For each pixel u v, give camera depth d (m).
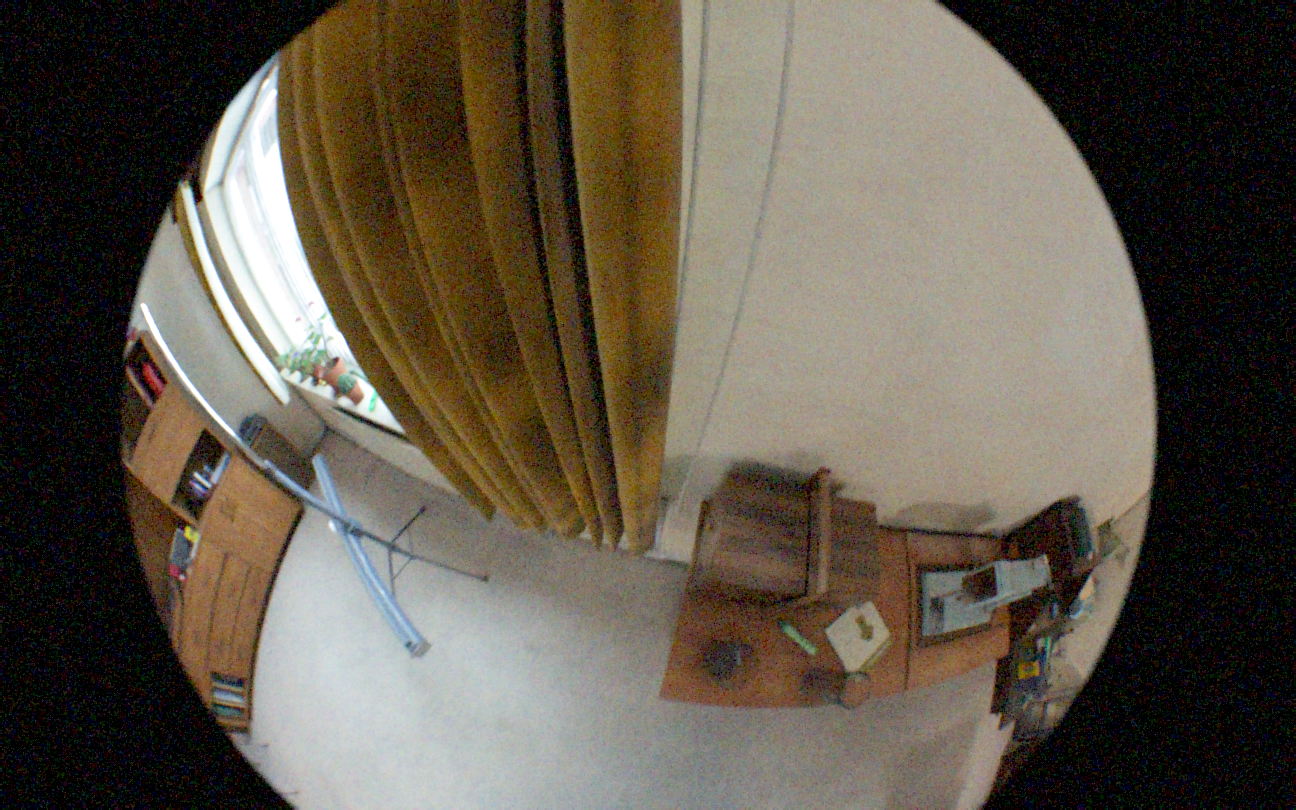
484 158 0.083
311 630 0.765
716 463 0.577
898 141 0.115
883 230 0.189
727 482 0.488
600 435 0.297
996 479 0.357
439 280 0.141
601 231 0.110
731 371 0.391
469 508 1.394
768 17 0.066
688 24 0.090
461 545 1.268
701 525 0.635
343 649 0.779
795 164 0.177
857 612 0.478
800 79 0.110
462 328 0.173
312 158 0.060
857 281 0.241
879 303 0.248
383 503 1.355
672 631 1.080
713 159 0.196
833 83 0.100
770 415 0.435
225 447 0.653
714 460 0.571
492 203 0.101
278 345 0.875
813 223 0.215
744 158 0.188
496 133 0.080
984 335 0.202
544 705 0.848
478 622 1.049
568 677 0.939
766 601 0.431
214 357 0.521
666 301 0.163
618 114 0.073
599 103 0.066
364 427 0.959
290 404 1.268
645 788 0.606
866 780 0.419
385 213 0.120
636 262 0.130
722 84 0.136
